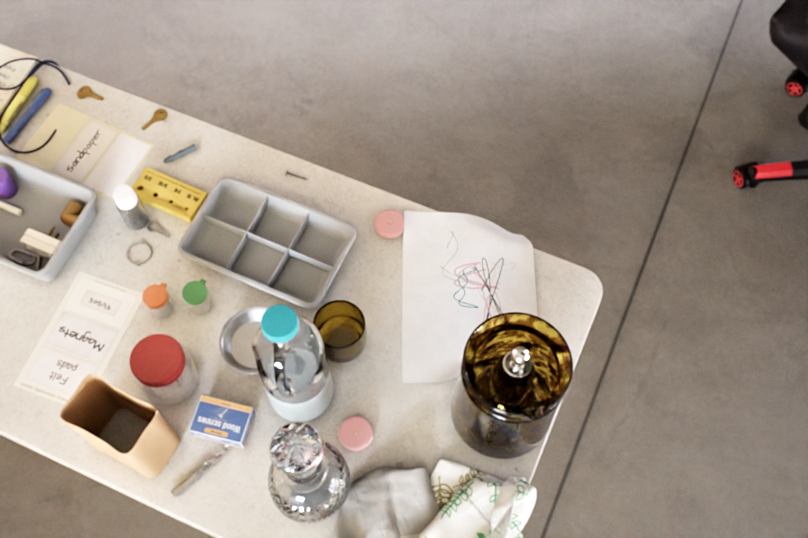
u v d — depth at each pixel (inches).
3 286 56.53
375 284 56.43
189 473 51.34
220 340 53.63
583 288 56.22
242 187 58.48
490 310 55.58
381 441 52.08
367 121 96.86
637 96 98.06
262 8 103.77
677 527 78.17
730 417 82.40
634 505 79.01
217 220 57.25
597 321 86.60
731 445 81.27
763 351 85.17
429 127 96.47
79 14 103.54
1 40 101.98
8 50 64.31
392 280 56.54
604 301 87.51
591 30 102.07
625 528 78.16
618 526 78.24
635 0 103.94
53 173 57.37
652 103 97.64
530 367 45.16
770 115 96.86
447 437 52.16
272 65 100.20
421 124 96.64
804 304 87.24
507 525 48.59
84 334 55.04
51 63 64.15
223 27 102.59
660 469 80.37
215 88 98.88
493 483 49.83
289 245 56.42
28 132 61.57
